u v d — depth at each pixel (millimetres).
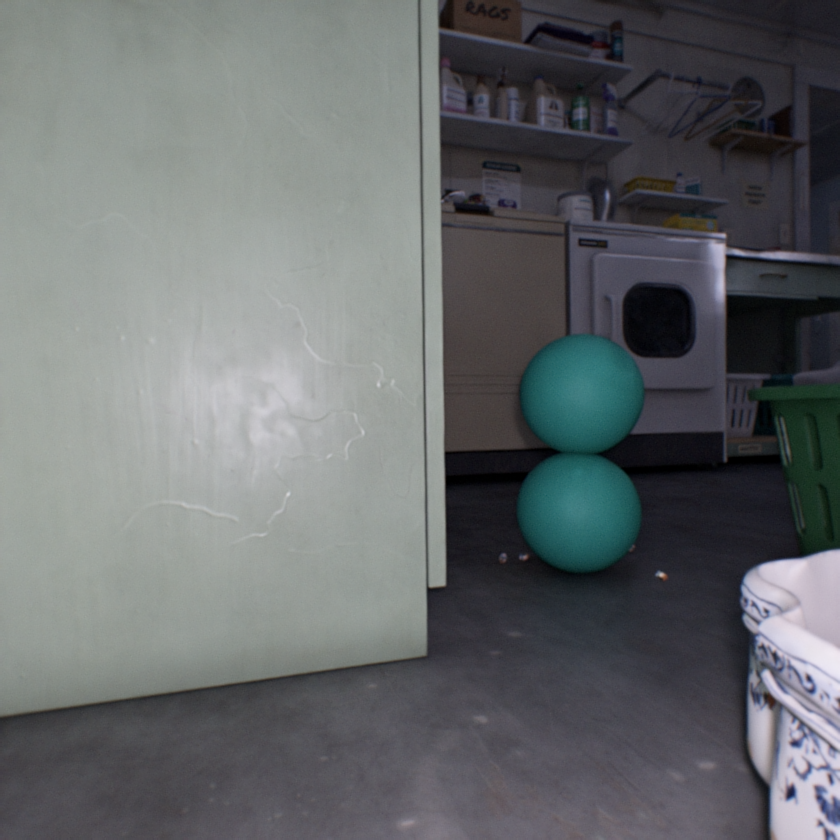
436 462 575
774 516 1291
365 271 550
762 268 2491
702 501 1517
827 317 5568
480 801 359
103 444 486
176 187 501
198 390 508
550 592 772
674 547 1015
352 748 418
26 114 468
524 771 388
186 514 506
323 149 537
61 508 478
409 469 565
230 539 517
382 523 558
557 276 2042
